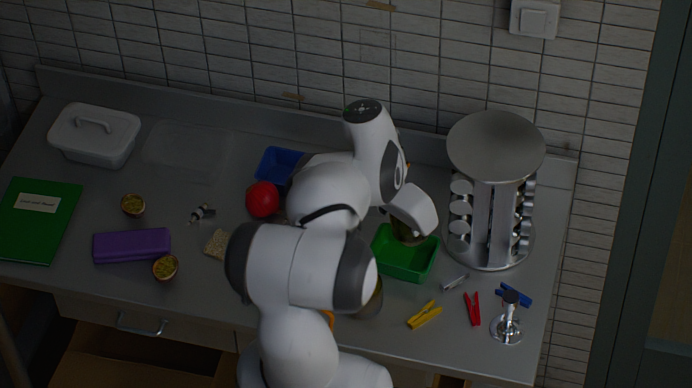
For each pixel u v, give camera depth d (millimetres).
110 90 2882
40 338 3467
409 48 2596
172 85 2865
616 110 2577
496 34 2509
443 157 2762
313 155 2219
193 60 2786
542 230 2671
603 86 2538
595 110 2591
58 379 2970
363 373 2065
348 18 2578
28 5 2792
